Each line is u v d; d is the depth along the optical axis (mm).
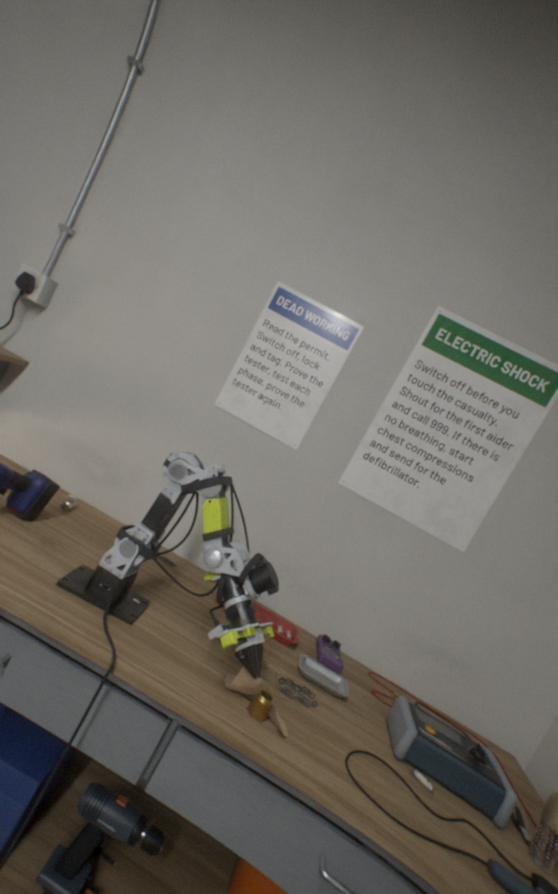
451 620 1542
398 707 1229
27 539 1193
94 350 1631
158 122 1583
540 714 1525
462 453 1517
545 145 1472
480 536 1524
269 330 1565
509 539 1516
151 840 1177
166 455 1618
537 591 1513
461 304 1507
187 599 1328
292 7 1532
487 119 1485
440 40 1493
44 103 1618
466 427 1513
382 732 1208
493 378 1501
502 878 942
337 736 1084
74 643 960
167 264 1596
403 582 1553
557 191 1472
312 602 1585
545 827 1080
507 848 1064
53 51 1609
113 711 989
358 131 1522
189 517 1617
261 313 1566
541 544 1507
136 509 1635
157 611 1183
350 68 1519
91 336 1630
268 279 1564
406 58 1503
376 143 1518
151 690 948
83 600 1065
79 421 1644
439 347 1514
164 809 1567
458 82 1491
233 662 1144
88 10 1593
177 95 1574
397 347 1530
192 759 975
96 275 1621
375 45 1511
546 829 1078
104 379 1631
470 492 1519
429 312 1517
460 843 982
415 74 1502
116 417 1631
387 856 957
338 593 1575
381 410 1537
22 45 1618
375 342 1537
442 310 1509
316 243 1545
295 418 1566
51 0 1603
